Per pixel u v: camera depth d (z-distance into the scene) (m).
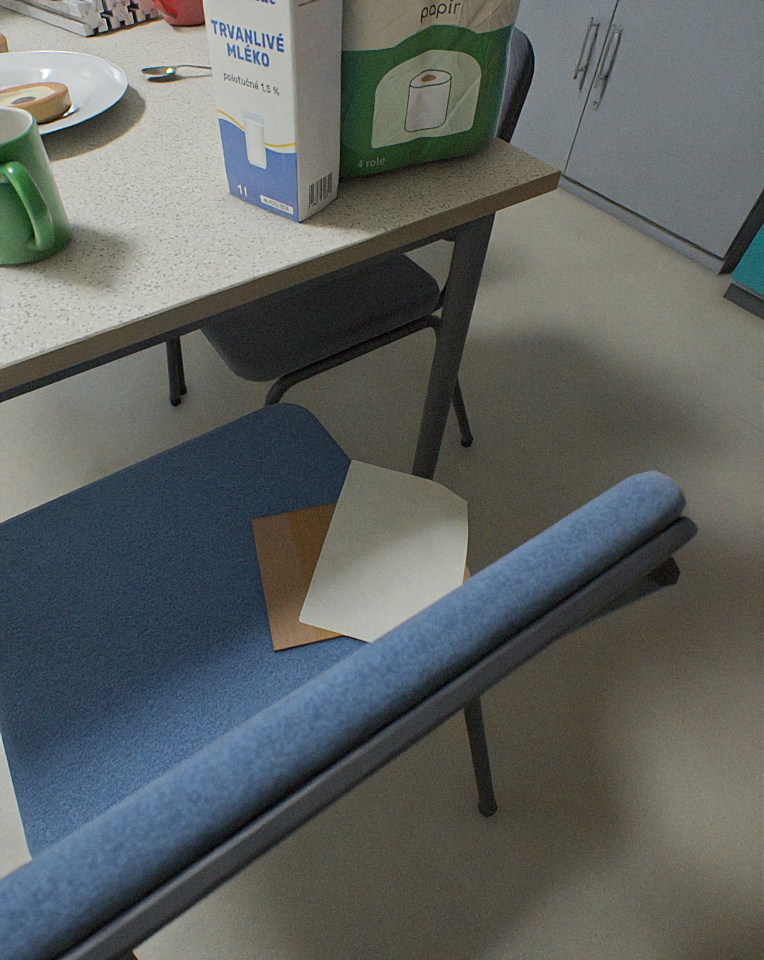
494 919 0.781
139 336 0.448
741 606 1.066
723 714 0.947
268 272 0.477
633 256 1.804
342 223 0.525
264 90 0.456
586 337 1.555
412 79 0.513
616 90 1.751
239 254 0.493
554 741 0.921
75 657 0.558
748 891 0.800
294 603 0.589
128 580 0.609
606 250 1.826
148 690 0.538
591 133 1.874
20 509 1.205
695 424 1.354
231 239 0.508
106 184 0.573
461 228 0.634
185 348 1.530
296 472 0.700
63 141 0.636
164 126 0.661
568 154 1.975
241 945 0.764
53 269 0.479
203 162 0.603
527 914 0.784
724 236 1.657
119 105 0.701
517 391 1.425
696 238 1.725
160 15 0.939
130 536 0.644
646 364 1.487
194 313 0.462
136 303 0.449
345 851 0.830
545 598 0.244
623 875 0.811
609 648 1.017
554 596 0.245
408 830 0.846
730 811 0.860
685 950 0.761
